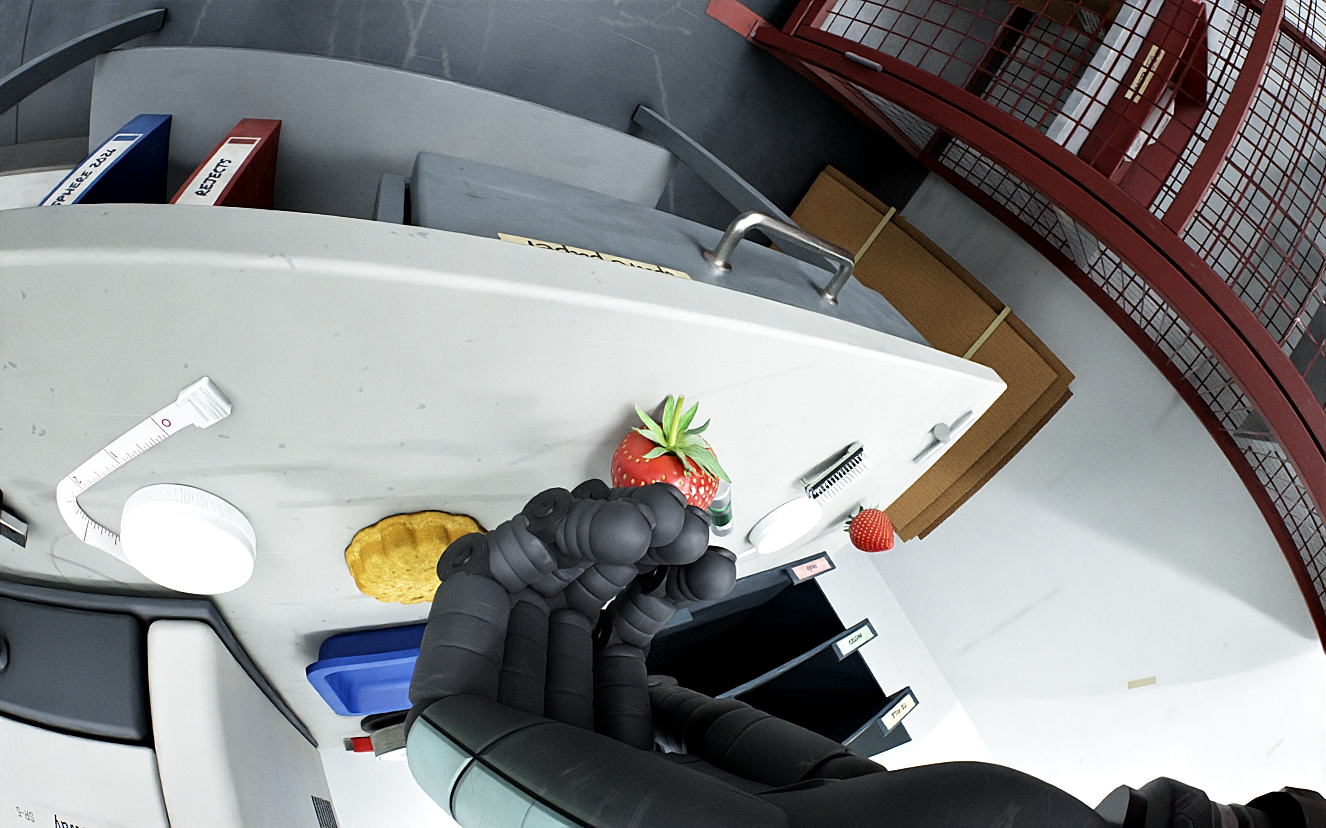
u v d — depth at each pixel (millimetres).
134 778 54
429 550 151
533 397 140
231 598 137
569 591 124
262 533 124
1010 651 843
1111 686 639
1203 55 298
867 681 424
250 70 335
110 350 60
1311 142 251
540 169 634
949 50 794
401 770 418
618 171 691
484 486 160
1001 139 436
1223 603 475
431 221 148
